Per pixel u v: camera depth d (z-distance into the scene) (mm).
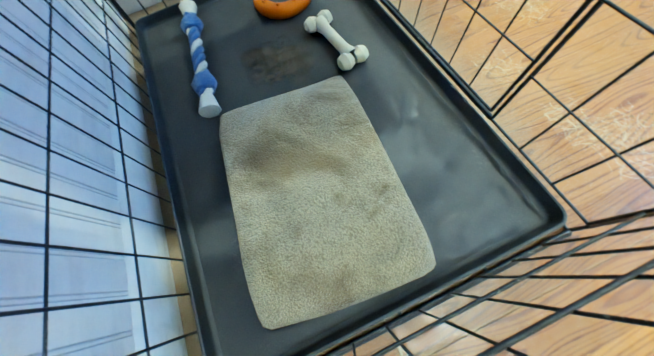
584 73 474
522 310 344
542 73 484
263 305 326
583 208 385
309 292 329
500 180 406
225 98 538
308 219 348
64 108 361
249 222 361
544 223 371
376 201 348
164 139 501
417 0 600
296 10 592
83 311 265
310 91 463
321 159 397
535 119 450
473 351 333
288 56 564
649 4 518
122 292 321
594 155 414
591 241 268
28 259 238
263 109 459
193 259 407
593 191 392
